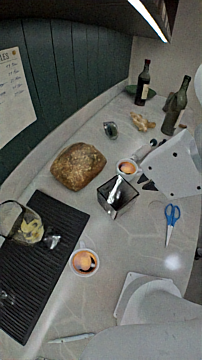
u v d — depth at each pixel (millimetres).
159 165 175
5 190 312
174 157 148
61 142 497
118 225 349
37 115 330
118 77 723
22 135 316
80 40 295
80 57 349
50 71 283
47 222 336
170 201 392
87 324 197
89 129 577
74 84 407
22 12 96
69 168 358
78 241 321
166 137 575
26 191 394
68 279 263
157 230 341
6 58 157
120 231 340
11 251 281
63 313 210
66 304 225
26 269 258
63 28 216
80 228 337
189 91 879
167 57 735
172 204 380
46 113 360
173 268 279
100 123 608
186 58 668
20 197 380
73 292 245
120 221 356
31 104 289
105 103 716
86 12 157
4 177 302
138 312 166
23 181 375
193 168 137
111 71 601
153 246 316
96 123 607
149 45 711
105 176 437
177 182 171
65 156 380
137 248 314
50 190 400
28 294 220
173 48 652
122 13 160
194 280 894
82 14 170
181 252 302
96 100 603
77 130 572
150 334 53
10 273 246
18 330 156
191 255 295
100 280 266
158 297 158
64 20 198
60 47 255
